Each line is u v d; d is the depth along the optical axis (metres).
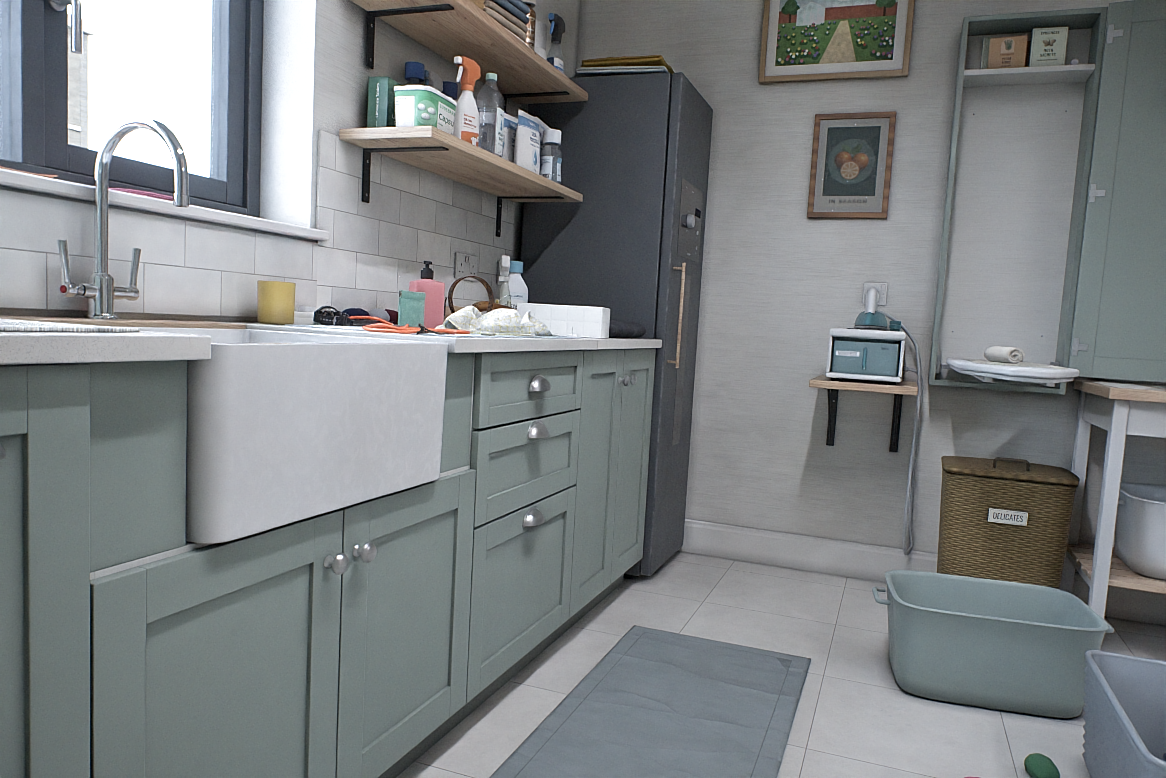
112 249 1.574
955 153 2.948
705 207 3.383
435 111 2.145
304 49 2.067
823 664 2.418
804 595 3.051
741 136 3.368
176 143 1.416
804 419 3.355
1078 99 2.931
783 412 3.383
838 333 2.879
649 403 2.958
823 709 2.126
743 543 3.462
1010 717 2.141
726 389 3.460
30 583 0.863
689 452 3.535
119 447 0.970
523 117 2.695
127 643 0.981
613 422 2.599
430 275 2.219
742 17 3.335
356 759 1.444
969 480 2.760
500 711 2.016
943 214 3.122
